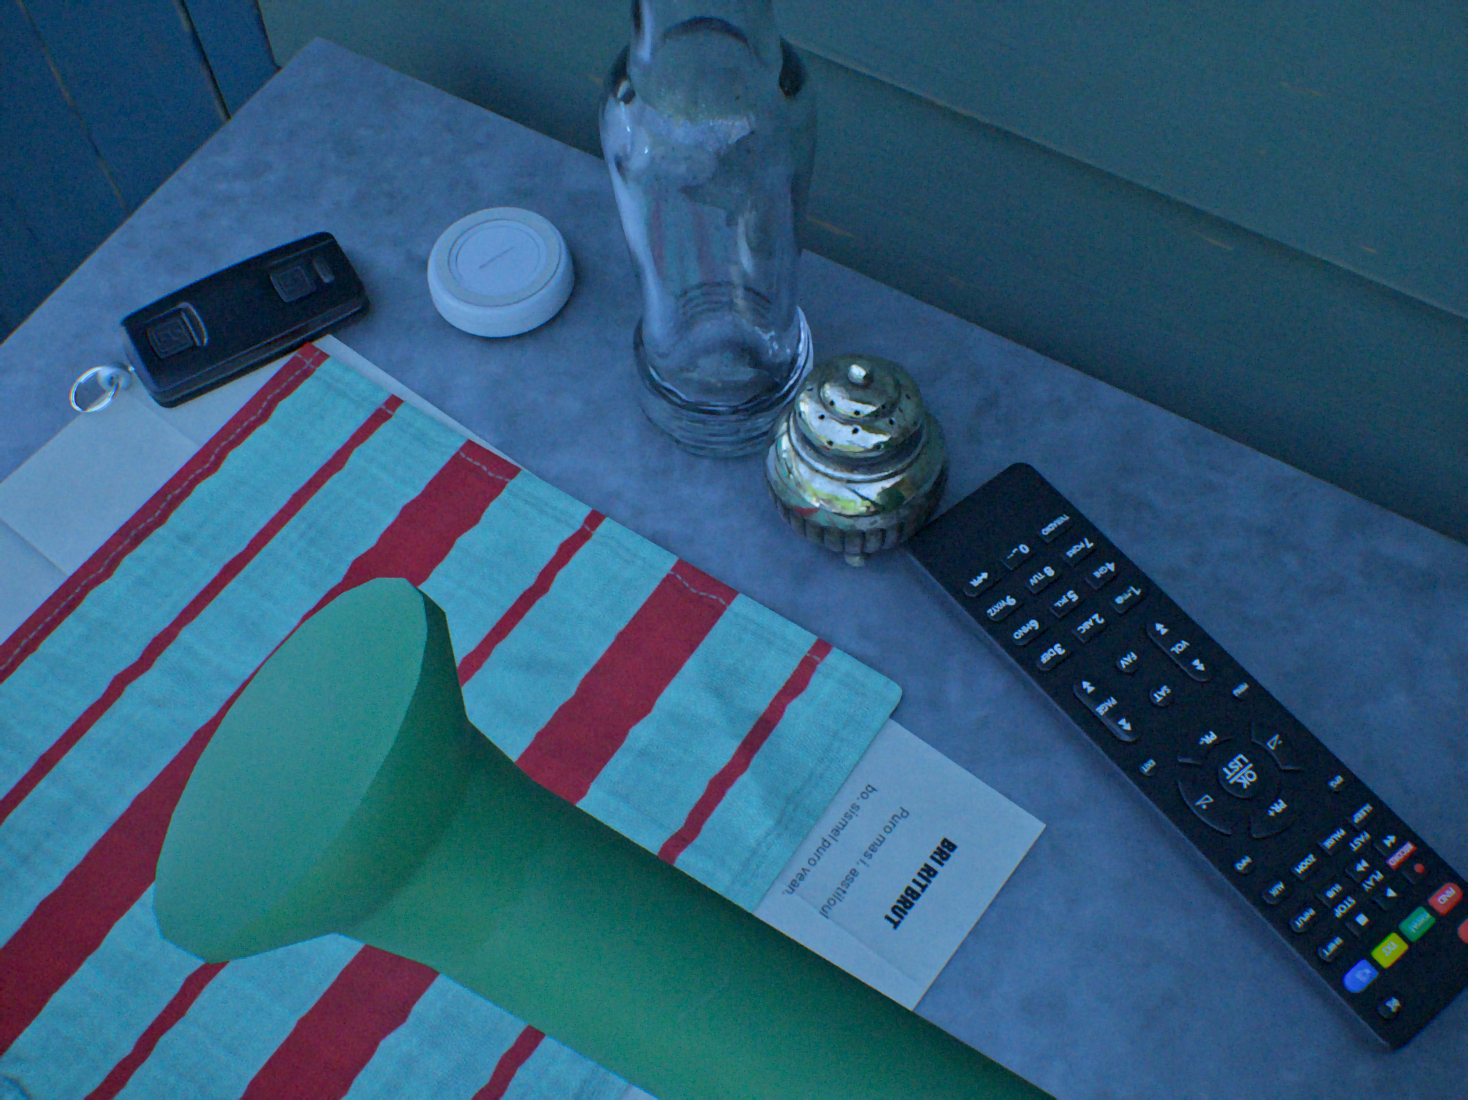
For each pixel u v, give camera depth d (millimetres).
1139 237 469
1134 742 393
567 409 471
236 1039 377
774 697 419
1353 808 386
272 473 459
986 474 455
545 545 445
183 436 469
